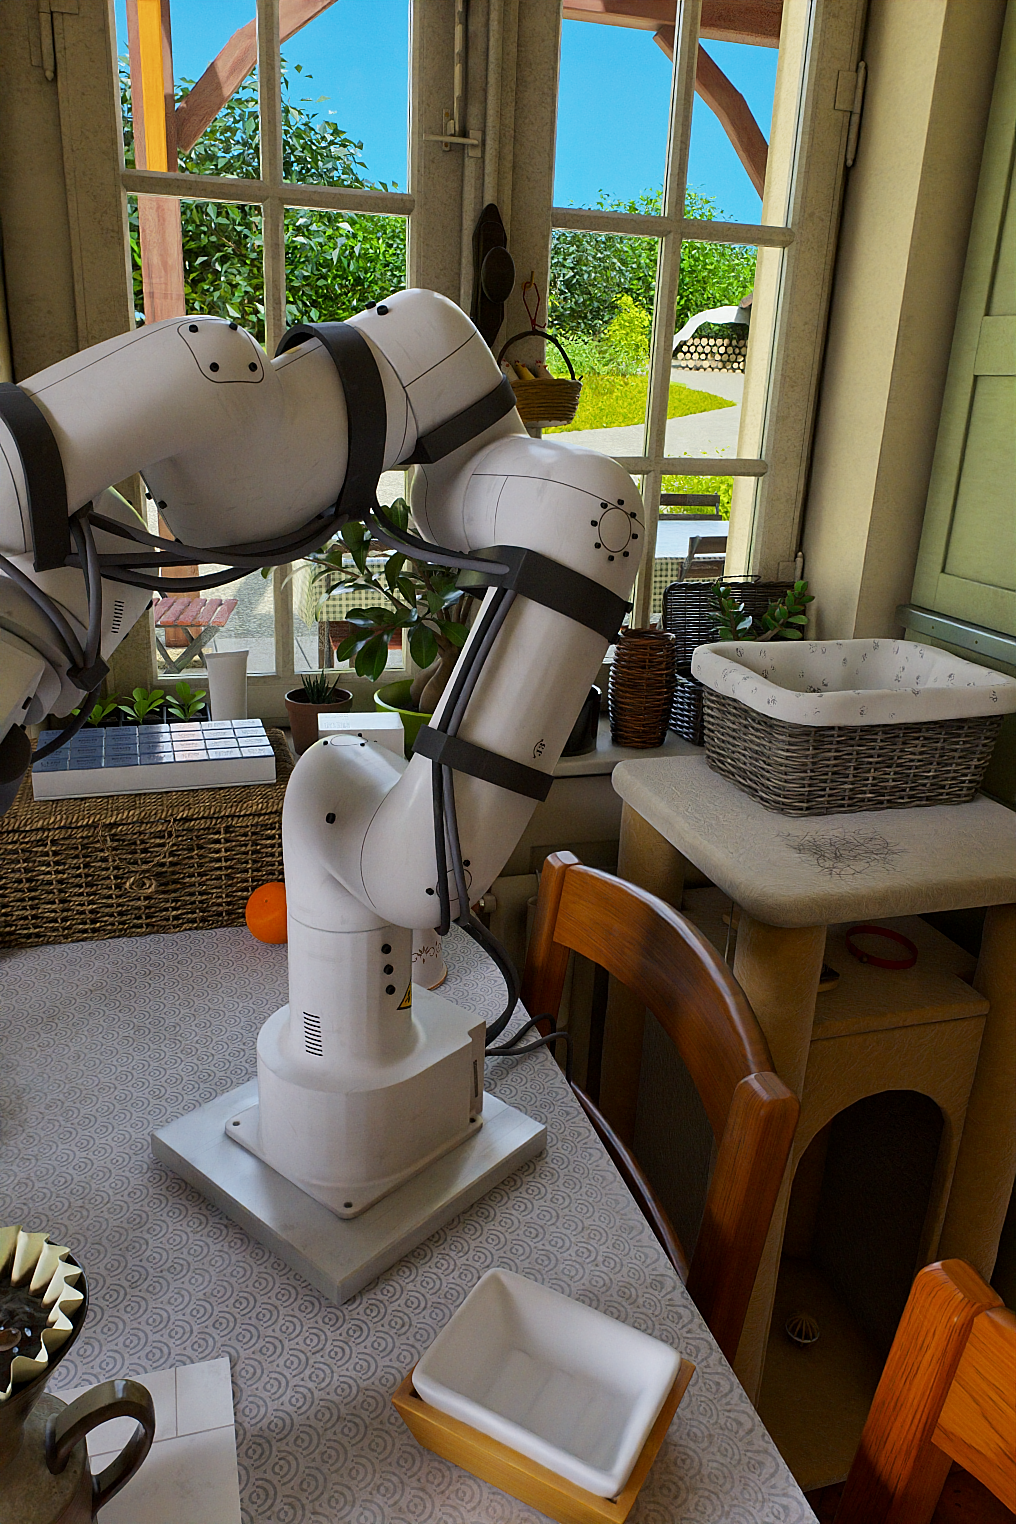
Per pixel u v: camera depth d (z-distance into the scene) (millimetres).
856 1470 593
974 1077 1245
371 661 1231
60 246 1246
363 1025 686
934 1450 557
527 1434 509
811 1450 1374
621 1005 1444
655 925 891
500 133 1312
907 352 1408
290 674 1475
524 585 540
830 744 1212
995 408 1350
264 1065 699
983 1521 1328
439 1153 730
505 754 558
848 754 1247
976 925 1435
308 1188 694
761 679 1217
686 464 1538
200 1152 729
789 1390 1455
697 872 1506
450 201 1335
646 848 1361
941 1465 563
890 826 1218
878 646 1433
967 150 1344
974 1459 532
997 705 1219
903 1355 564
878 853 1143
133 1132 773
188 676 1449
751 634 1598
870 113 1427
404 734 1342
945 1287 546
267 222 1293
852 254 1481
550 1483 500
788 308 1504
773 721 1202
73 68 1184
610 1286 658
